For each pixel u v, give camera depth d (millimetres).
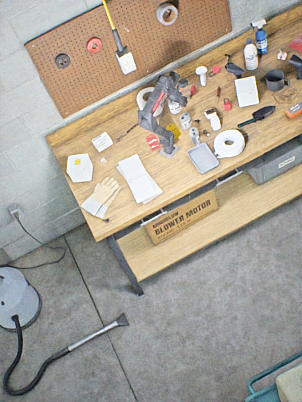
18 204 4151
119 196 3509
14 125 3651
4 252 4449
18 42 3262
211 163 3474
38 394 3930
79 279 4333
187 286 4096
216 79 3833
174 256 4015
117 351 3961
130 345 3962
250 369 3687
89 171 3608
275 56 3818
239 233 4223
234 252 4151
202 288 4061
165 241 4096
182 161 3538
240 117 3614
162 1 3427
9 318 4013
